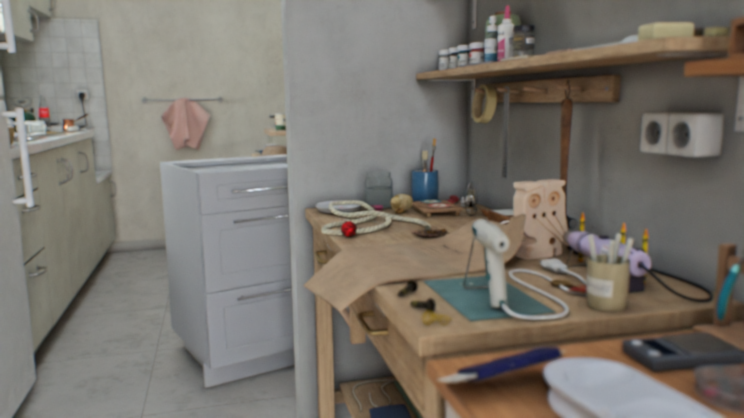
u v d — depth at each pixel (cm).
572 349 81.9
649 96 110.9
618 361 78.1
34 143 264.8
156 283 379.1
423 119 186.5
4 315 208.3
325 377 186.2
